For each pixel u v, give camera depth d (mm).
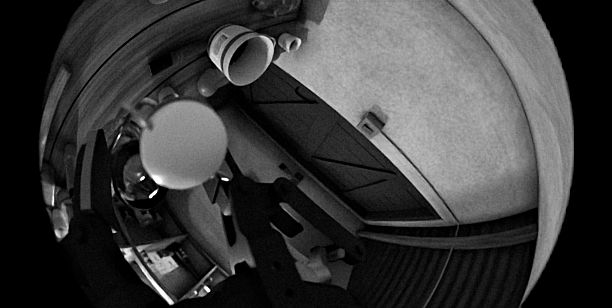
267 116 1452
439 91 318
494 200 283
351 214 1485
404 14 244
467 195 403
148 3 84
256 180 1422
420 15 218
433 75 304
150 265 394
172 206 1097
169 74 244
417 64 319
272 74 936
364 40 378
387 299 563
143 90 202
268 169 1490
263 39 310
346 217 1463
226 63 259
